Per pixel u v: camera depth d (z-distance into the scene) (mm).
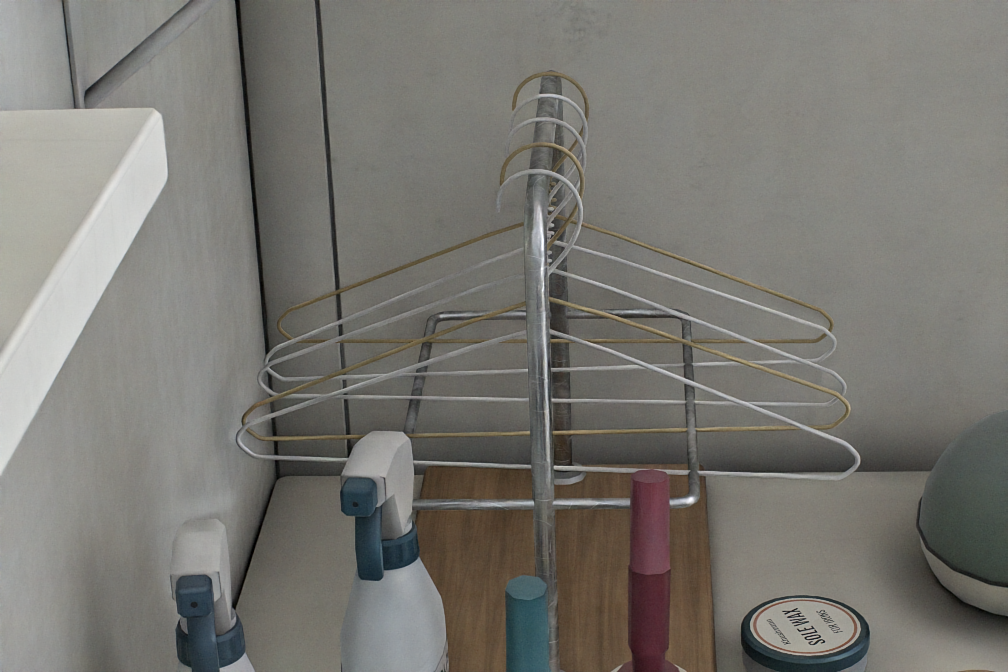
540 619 1141
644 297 1720
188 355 1458
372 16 1639
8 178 471
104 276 457
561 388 1687
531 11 1631
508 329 1737
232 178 1619
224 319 1583
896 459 1765
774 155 1667
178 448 1423
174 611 1405
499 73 1652
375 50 1650
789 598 1520
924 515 1558
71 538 1156
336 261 1725
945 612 1551
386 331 1743
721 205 1685
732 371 1741
